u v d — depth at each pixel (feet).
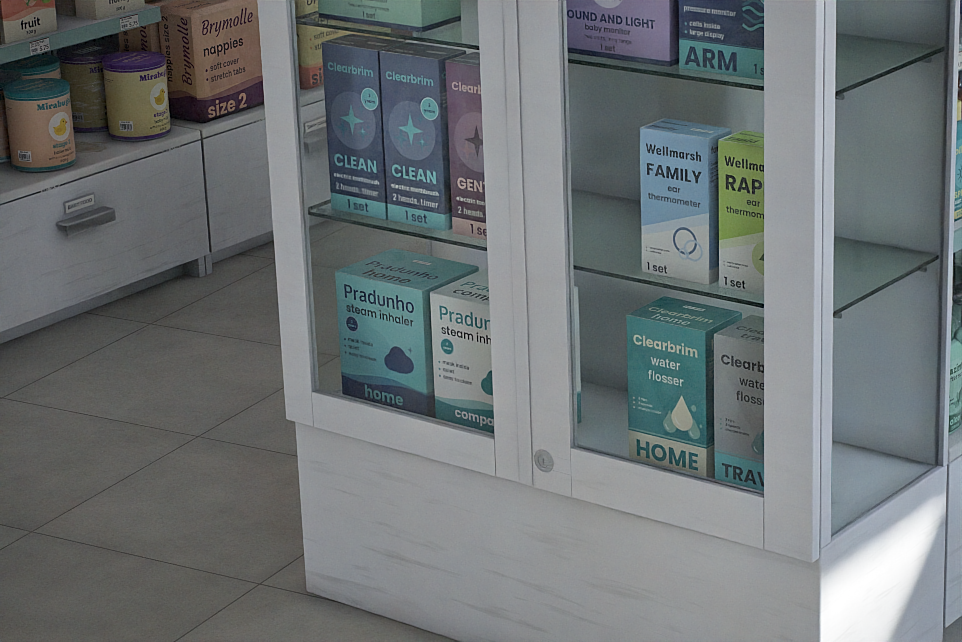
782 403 10.082
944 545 11.167
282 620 12.042
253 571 12.585
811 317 9.871
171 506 13.409
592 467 10.826
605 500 10.834
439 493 11.551
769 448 10.189
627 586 10.981
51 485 13.750
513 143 10.568
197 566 12.668
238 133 17.101
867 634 10.723
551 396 10.858
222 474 13.804
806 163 9.678
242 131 17.129
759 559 10.469
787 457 10.145
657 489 10.629
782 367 10.031
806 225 9.761
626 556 10.934
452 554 11.612
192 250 16.949
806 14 9.484
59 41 16.049
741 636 10.652
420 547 11.734
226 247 17.519
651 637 10.978
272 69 11.356
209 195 16.984
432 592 11.770
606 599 11.082
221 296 16.743
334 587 12.194
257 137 17.259
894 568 10.814
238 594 12.337
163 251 16.729
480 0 10.470
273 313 16.369
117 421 14.630
